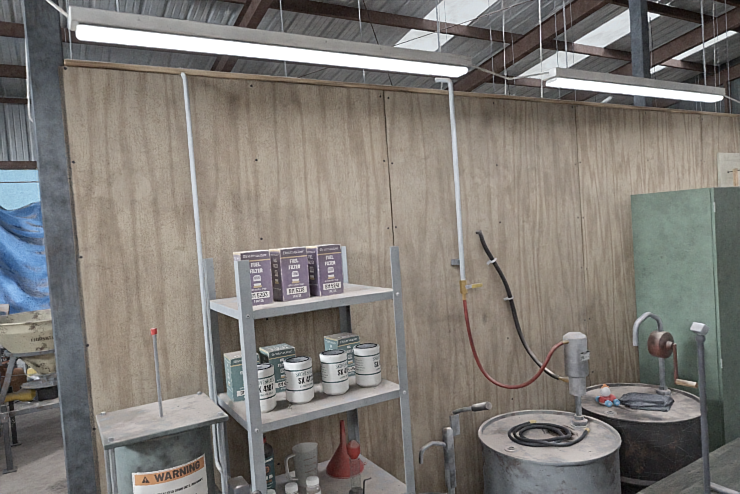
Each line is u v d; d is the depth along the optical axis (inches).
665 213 117.75
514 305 105.04
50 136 67.12
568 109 114.32
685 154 135.86
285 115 82.59
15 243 356.82
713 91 103.69
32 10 66.20
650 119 128.62
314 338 84.95
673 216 116.29
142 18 52.78
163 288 73.73
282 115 82.35
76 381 68.50
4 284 357.72
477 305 101.67
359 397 70.75
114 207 70.72
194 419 61.70
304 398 69.39
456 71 72.79
